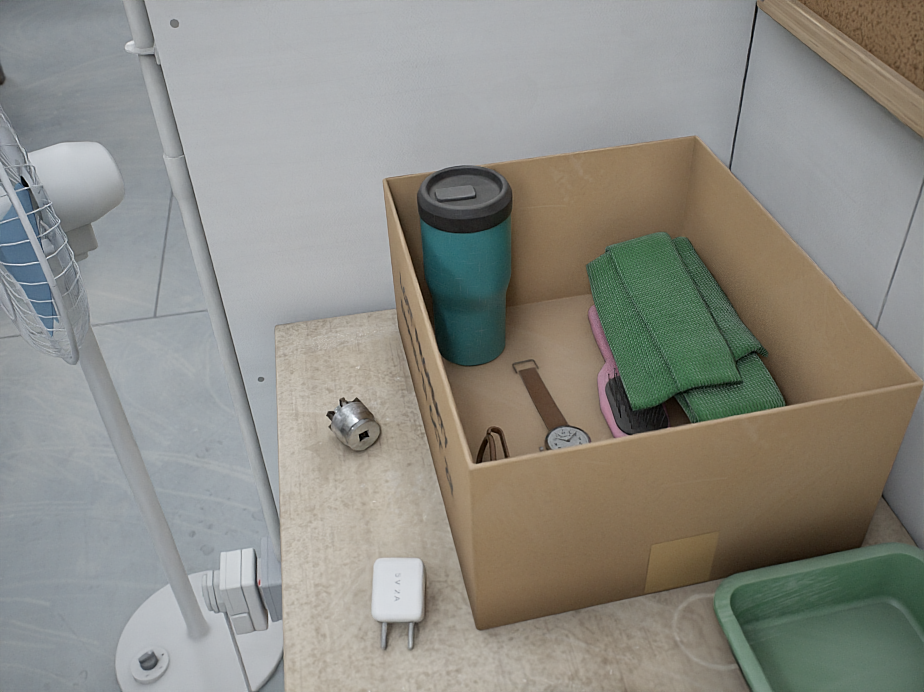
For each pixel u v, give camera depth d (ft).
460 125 2.754
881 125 2.168
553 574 2.025
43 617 5.944
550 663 2.034
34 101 12.250
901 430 1.972
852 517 2.145
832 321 2.183
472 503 1.814
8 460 7.060
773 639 2.051
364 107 2.661
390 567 2.100
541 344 2.873
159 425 7.306
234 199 2.771
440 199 2.500
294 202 2.814
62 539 6.440
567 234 2.895
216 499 6.680
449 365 2.809
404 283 2.472
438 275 2.590
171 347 8.072
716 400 2.317
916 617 2.068
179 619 5.769
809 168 2.525
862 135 2.251
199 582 6.037
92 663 5.672
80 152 3.668
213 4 2.403
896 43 1.995
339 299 3.077
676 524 2.008
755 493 2.000
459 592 2.187
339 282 3.033
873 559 2.050
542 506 1.866
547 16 2.590
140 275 8.962
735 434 1.856
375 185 2.829
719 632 2.080
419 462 2.520
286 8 2.443
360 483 2.468
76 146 3.689
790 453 1.937
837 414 1.889
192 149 2.645
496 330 2.753
